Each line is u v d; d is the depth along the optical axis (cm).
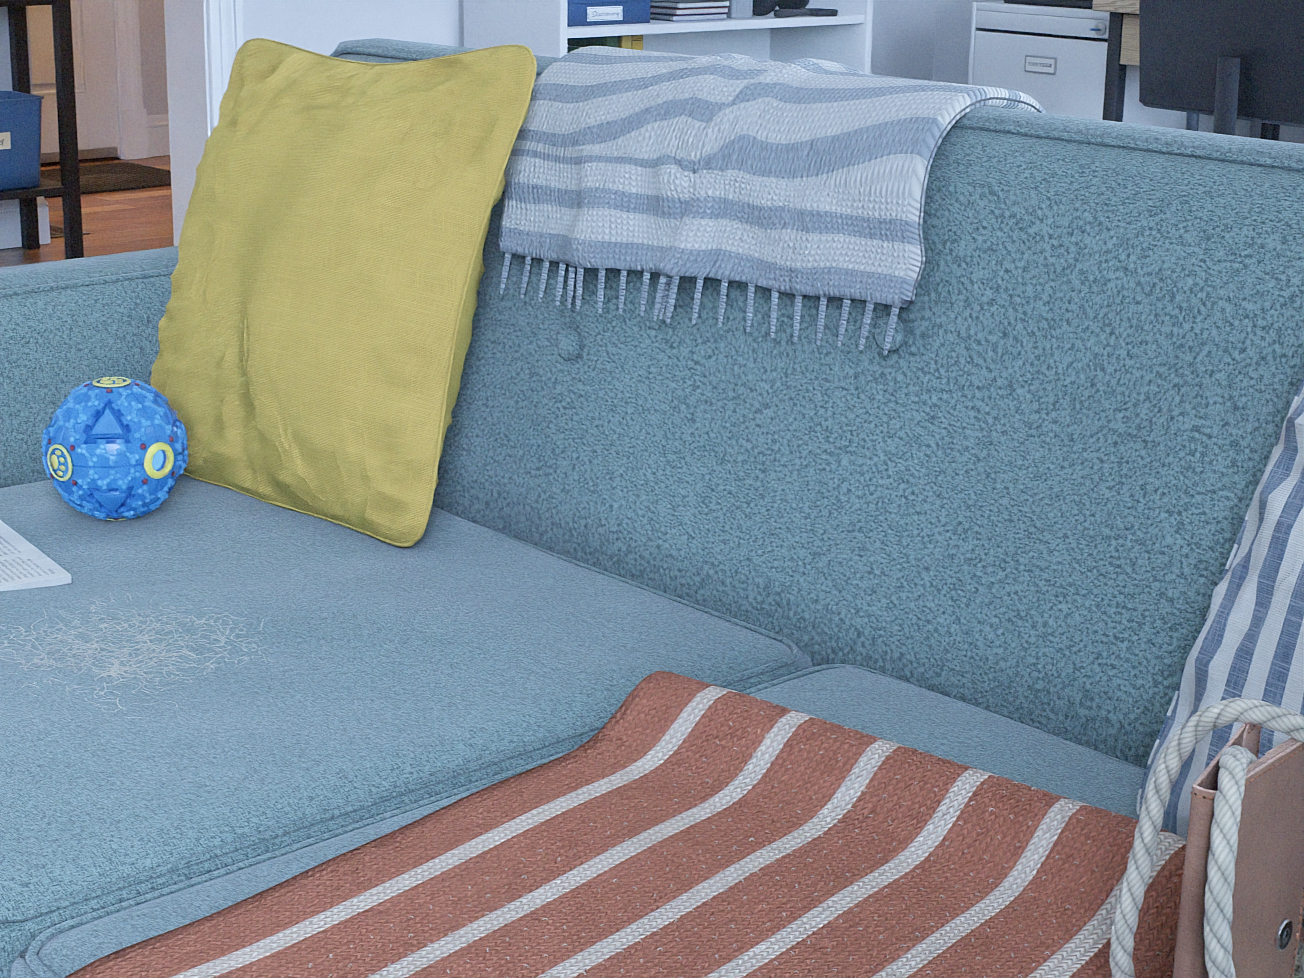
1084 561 137.7
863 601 150.7
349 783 127.3
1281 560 111.4
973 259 143.8
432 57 189.2
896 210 145.3
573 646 147.7
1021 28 438.9
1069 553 138.6
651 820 115.3
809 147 151.6
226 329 178.2
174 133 401.4
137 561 164.3
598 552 170.8
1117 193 135.9
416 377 165.9
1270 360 127.5
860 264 147.6
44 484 185.2
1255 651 111.8
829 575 153.2
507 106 166.8
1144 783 119.7
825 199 149.6
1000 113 145.2
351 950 100.7
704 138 158.7
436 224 166.6
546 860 110.4
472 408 183.2
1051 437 140.7
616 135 165.9
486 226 167.5
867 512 151.1
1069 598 138.2
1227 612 115.1
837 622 152.5
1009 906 106.1
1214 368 130.4
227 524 173.4
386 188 167.7
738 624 157.4
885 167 146.3
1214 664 114.5
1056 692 138.9
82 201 618.8
